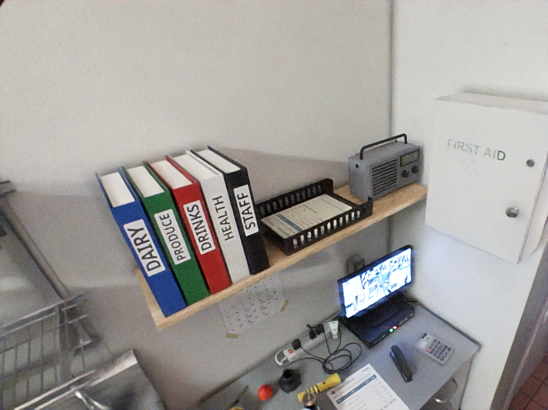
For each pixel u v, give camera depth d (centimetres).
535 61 86.1
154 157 83.0
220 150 93.6
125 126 76.4
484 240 103.5
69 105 68.3
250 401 123.6
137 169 77.7
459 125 94.8
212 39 81.3
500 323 130.7
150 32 72.6
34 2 58.6
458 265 136.7
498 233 98.5
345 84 113.1
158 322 72.1
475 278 132.1
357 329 145.3
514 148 84.8
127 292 91.3
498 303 127.6
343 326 153.7
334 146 120.5
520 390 195.1
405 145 123.8
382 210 111.8
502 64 92.9
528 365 155.0
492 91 98.1
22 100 63.2
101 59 68.9
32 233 72.3
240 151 97.6
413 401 120.6
